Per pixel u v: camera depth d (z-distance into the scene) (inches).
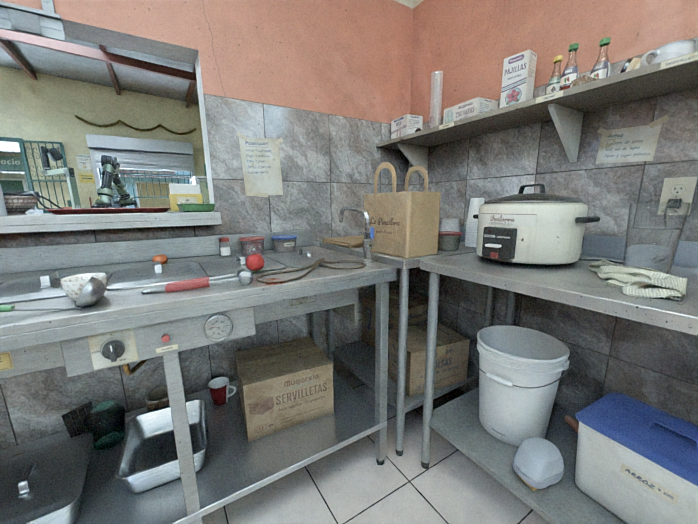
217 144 53.93
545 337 46.58
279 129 59.15
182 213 47.13
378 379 48.07
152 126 209.81
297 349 54.78
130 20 45.05
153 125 210.00
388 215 47.97
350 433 47.28
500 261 40.66
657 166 39.46
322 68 61.54
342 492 46.68
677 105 37.34
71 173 68.61
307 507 44.43
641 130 40.31
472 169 62.31
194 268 42.23
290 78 58.58
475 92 59.71
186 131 219.50
